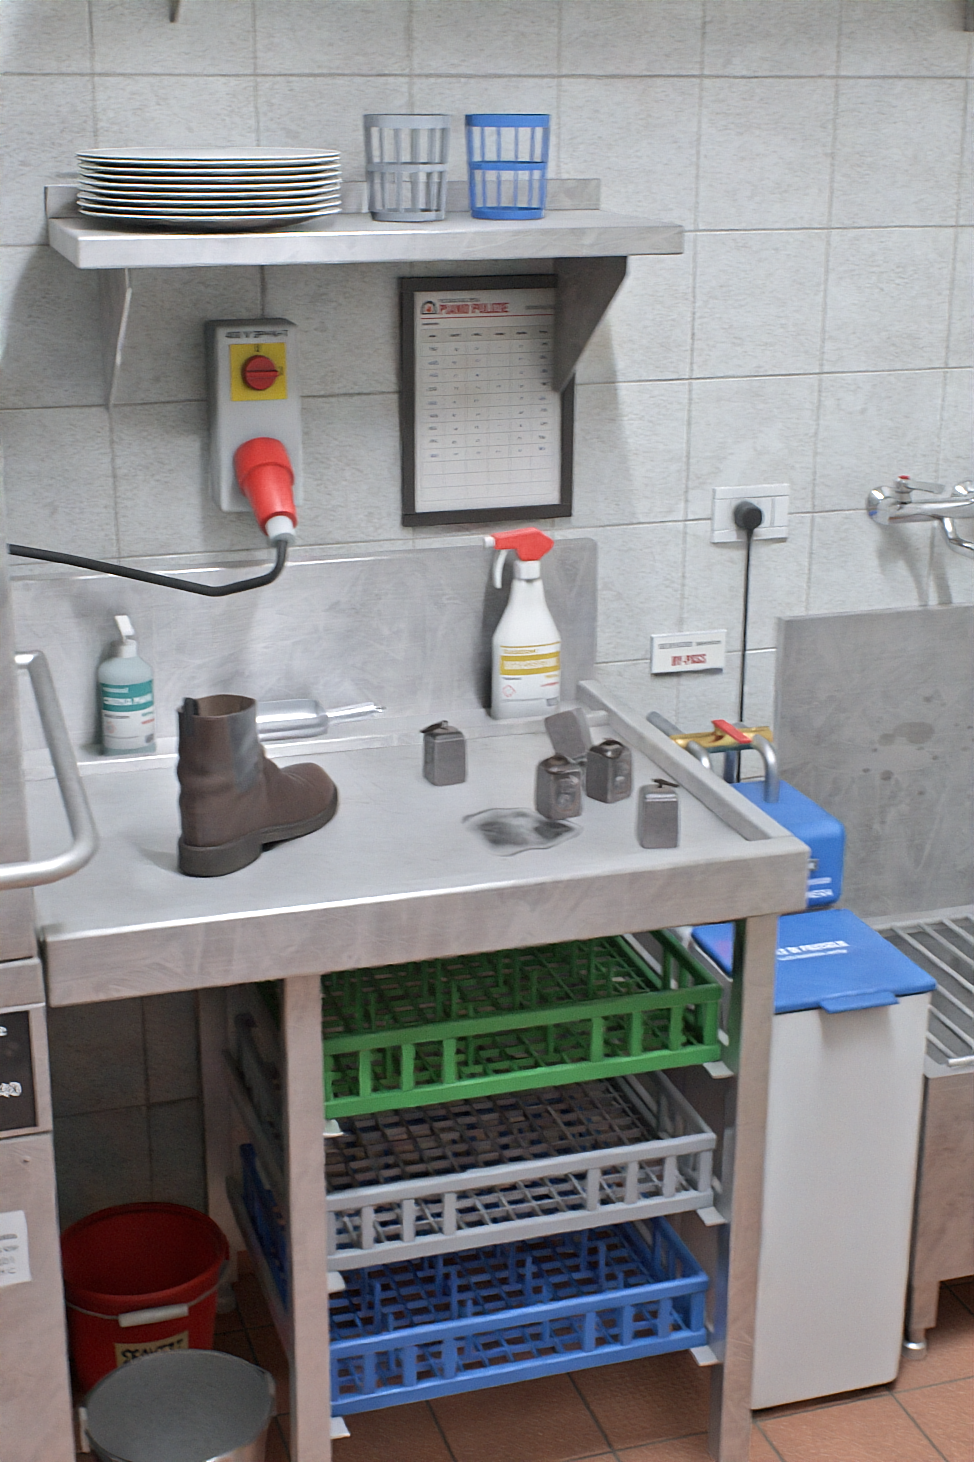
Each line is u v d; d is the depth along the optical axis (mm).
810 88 2750
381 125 2416
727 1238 2446
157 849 2325
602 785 2473
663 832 2327
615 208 2717
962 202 2870
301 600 2711
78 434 2591
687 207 2748
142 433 2615
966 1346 2872
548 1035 2387
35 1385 2154
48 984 2035
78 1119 2884
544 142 2479
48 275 2520
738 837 2371
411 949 2147
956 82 2813
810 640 2987
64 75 2456
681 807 2466
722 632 2949
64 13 2434
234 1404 2520
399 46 2566
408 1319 2568
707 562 2920
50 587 2603
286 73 2535
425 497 2752
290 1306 2295
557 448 2789
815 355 2873
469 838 2363
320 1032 2178
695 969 2431
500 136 2640
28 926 1996
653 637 2917
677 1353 2853
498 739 2712
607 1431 2689
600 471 2826
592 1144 2864
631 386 2802
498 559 2714
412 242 2342
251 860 2280
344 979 2501
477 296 2688
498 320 2707
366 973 2619
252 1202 2772
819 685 3015
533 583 2734
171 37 2479
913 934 3120
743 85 2720
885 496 2957
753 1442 2668
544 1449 2653
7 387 2546
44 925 2046
